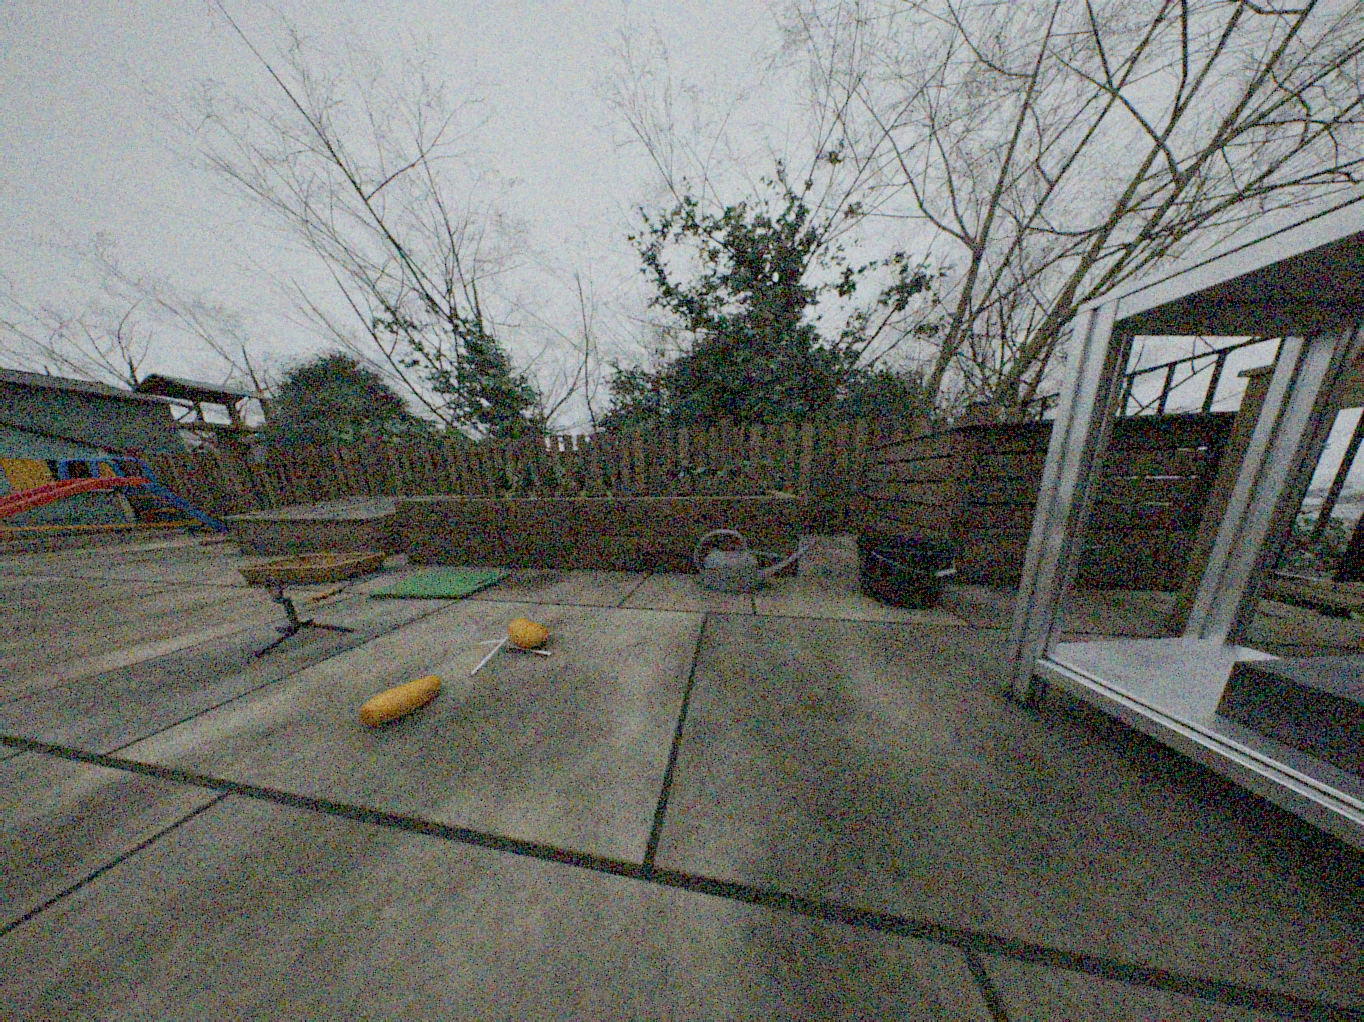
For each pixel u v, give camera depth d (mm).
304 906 279
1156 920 260
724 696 539
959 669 603
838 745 436
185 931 264
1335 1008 218
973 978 232
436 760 424
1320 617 788
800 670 608
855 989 228
